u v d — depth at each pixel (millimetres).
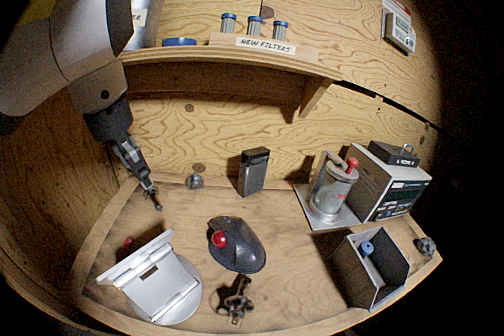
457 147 562
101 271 158
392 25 241
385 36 285
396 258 197
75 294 92
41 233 110
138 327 108
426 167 584
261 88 326
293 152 457
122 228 250
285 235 315
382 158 340
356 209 377
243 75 309
